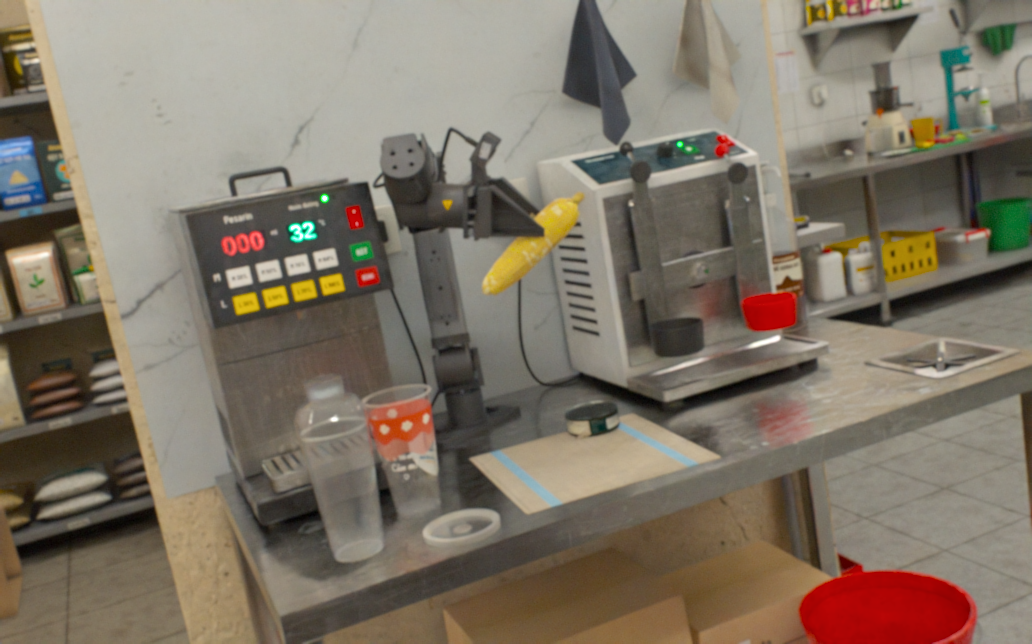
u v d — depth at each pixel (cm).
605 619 174.3
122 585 352.5
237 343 149.8
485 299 191.5
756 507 221.0
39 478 427.1
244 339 150.1
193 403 173.2
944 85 587.6
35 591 361.3
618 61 192.7
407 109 181.9
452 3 183.1
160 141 166.9
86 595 349.3
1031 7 606.5
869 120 545.4
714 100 194.8
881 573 186.5
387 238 177.3
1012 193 616.1
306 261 140.2
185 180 169.0
